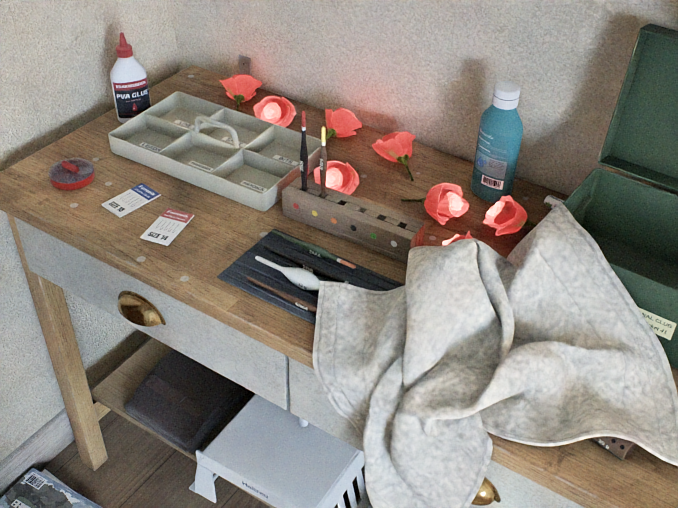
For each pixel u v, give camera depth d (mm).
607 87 1283
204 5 1673
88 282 1379
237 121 1544
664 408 1036
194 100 1575
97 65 1611
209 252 1268
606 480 957
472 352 1100
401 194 1398
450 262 1086
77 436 1837
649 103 1210
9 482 1822
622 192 1242
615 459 981
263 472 1482
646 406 1040
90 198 1373
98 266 1330
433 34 1408
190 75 1719
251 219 1336
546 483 976
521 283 1111
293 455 1512
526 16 1295
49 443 1891
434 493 1069
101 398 1811
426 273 1086
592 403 1022
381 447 1092
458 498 1059
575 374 1065
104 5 1570
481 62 1385
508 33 1328
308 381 1166
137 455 1933
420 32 1420
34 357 1764
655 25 1167
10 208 1367
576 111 1335
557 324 1098
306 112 1608
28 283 1551
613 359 1044
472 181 1396
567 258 1097
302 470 1487
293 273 1192
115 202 1359
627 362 1050
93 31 1570
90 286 1383
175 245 1280
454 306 1062
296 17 1556
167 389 1783
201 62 1768
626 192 1238
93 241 1284
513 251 1210
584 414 1008
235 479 1494
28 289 1675
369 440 1078
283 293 1179
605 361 1046
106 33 1600
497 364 1089
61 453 1934
